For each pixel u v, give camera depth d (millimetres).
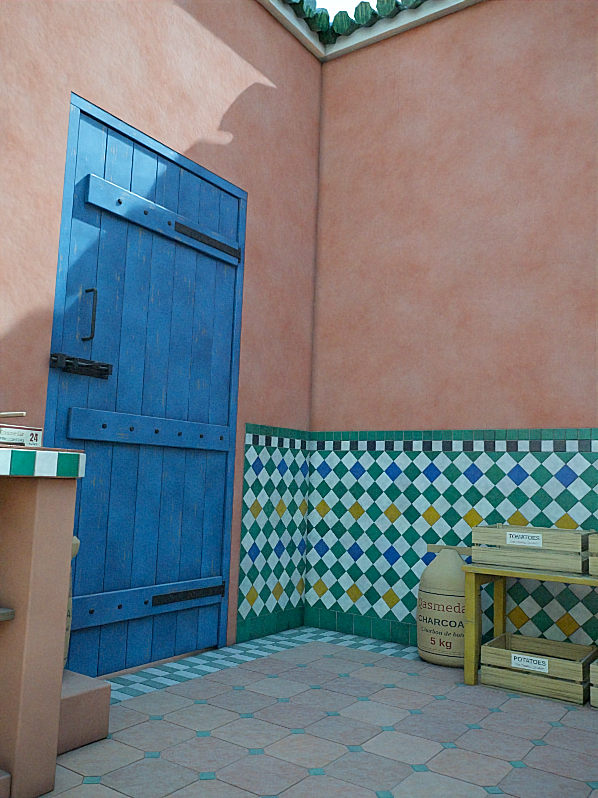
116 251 2572
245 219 3206
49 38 2350
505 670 2487
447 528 3074
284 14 3448
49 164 2330
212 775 1694
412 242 3359
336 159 3692
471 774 1756
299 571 3443
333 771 1746
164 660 2763
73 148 2417
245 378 3158
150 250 2715
